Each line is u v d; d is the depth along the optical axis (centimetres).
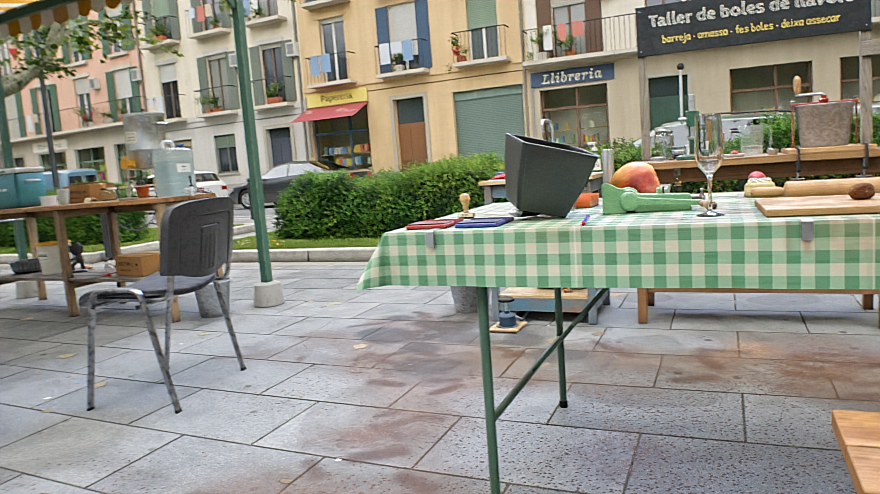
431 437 203.9
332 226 715.0
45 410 253.7
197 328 381.3
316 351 312.9
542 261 136.4
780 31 308.1
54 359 333.2
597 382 240.7
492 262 141.2
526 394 234.6
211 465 195.0
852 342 260.1
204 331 372.3
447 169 644.1
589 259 132.4
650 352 270.6
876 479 75.4
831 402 203.4
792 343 265.9
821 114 273.1
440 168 641.3
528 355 280.2
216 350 328.2
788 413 198.5
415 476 178.7
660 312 334.4
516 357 278.8
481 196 627.2
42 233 924.1
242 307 433.5
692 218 132.2
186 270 245.8
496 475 153.1
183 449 208.3
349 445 202.5
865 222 111.0
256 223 427.9
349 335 338.6
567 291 333.9
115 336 375.8
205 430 223.1
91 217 868.6
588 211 165.6
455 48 2164.9
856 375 224.2
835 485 154.6
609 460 178.9
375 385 257.3
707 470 168.3
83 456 207.4
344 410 232.9
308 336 343.1
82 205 420.4
